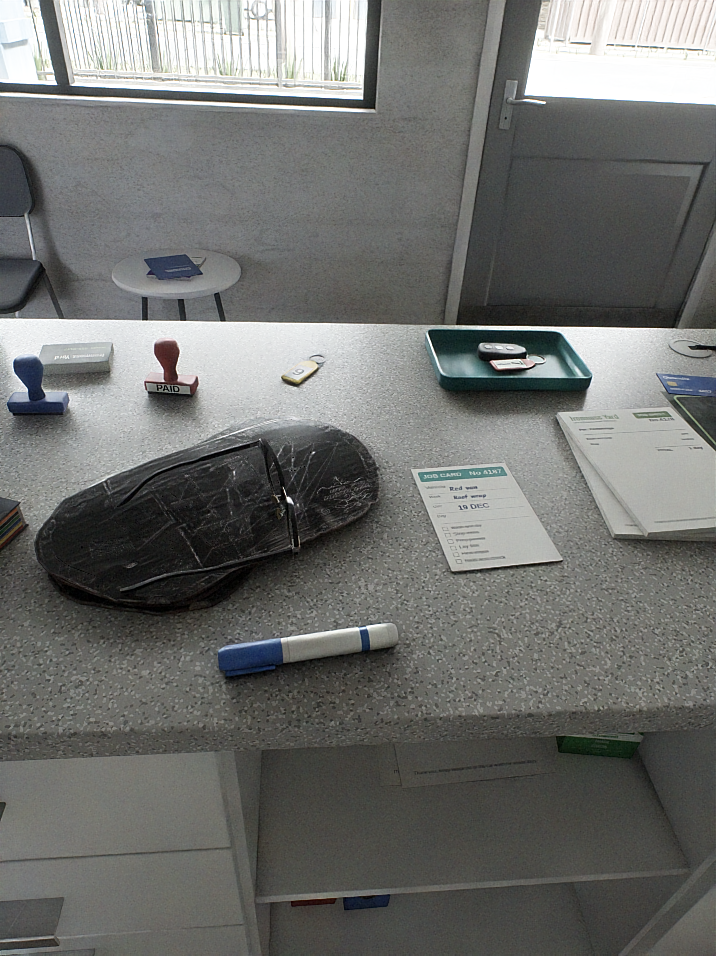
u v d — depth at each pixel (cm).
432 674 47.4
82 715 43.4
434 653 48.9
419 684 46.7
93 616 50.0
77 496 58.7
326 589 53.5
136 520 56.5
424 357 87.8
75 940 69.6
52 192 231.8
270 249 250.4
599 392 82.5
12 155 215.7
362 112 221.4
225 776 54.0
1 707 43.6
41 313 259.1
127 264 223.4
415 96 221.8
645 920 87.3
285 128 224.8
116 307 260.0
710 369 89.3
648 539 60.5
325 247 251.5
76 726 42.7
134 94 220.2
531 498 64.5
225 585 52.7
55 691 44.7
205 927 70.5
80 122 218.9
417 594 53.6
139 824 54.3
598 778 85.3
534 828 79.8
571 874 75.8
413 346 90.3
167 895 64.0
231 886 63.9
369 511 61.6
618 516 62.0
